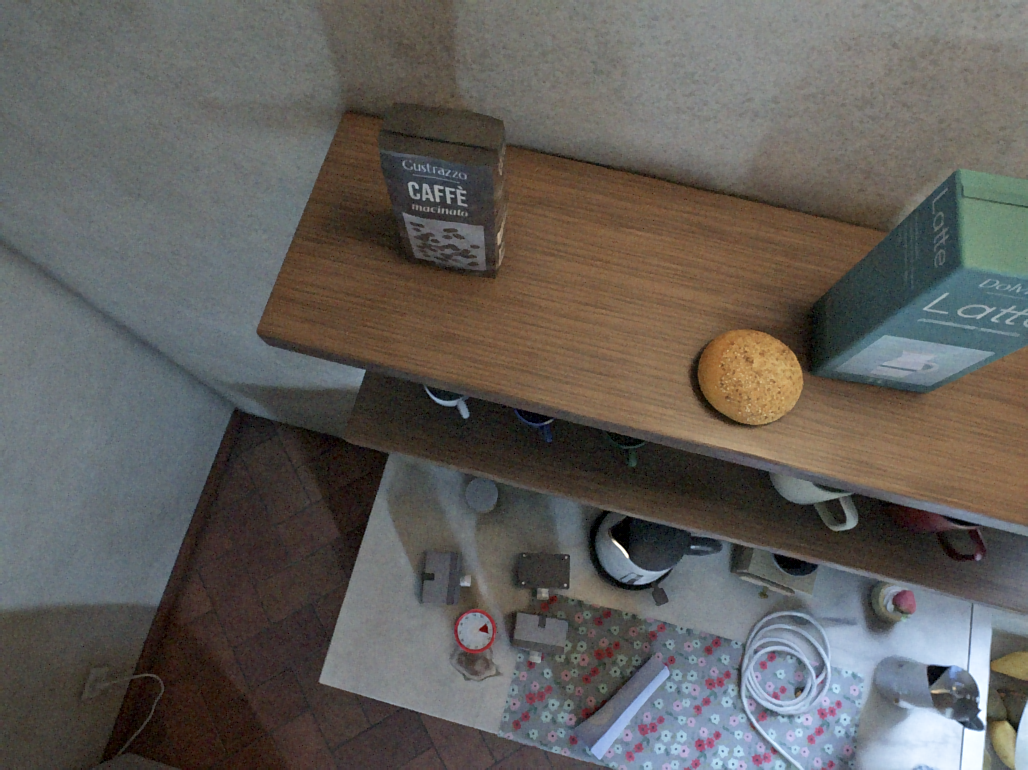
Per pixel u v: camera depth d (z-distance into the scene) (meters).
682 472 0.813
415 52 0.500
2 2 0.562
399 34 0.487
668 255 0.542
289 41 0.523
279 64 0.552
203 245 0.977
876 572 0.778
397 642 1.319
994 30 0.365
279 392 1.871
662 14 0.414
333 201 0.557
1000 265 0.338
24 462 1.403
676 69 0.452
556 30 0.448
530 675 1.300
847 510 0.717
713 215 0.553
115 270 1.200
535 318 0.526
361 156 0.569
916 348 0.436
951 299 0.370
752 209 0.554
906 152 0.467
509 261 0.540
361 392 0.842
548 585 1.258
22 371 1.338
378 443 0.823
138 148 0.749
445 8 0.454
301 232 0.548
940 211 0.365
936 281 0.359
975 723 1.121
